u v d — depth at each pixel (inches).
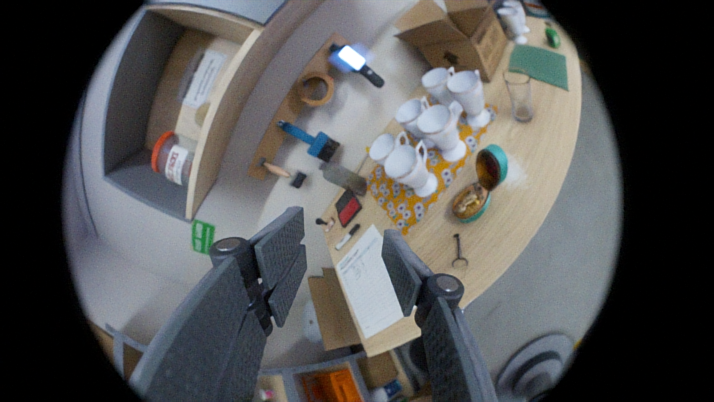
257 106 17.63
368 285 17.22
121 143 6.62
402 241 4.33
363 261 19.18
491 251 8.97
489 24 6.08
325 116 21.39
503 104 9.80
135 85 4.77
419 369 21.94
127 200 13.95
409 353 25.87
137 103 6.75
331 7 11.67
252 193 24.47
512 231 8.00
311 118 20.98
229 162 20.41
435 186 14.72
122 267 15.62
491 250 9.00
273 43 10.57
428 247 13.57
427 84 13.94
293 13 8.03
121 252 16.57
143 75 5.13
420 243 14.37
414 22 12.14
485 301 26.53
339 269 22.02
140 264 21.41
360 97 21.05
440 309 1.99
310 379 30.72
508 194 8.91
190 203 12.04
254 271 2.64
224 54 11.48
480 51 8.51
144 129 10.61
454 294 2.16
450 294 2.18
